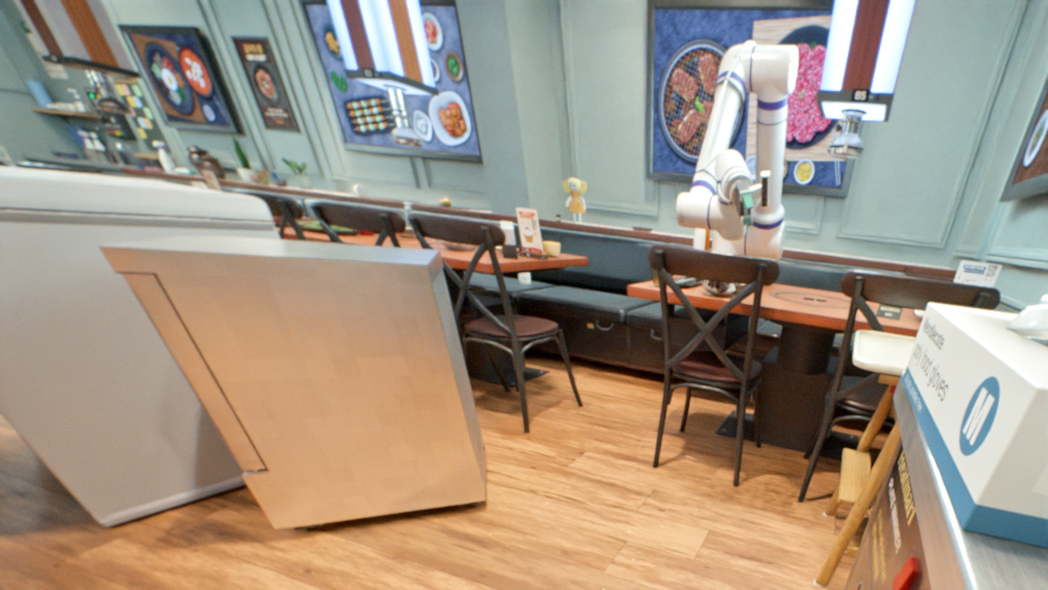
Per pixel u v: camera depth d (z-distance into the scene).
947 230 2.994
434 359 1.241
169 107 4.254
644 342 2.806
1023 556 0.171
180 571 1.202
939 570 0.185
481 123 3.112
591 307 2.758
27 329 1.076
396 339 1.178
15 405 1.097
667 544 1.507
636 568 1.390
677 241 3.108
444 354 1.245
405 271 1.109
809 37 2.676
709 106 2.997
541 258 2.170
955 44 2.559
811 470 1.753
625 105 3.196
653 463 1.947
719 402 2.761
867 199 3.058
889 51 1.351
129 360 1.225
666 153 3.216
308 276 1.039
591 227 3.236
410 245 2.143
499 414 2.283
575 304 2.782
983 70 2.579
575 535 1.500
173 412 1.330
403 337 1.183
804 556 1.525
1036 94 2.088
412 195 4.050
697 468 1.993
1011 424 0.160
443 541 1.409
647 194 3.457
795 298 1.862
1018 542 0.179
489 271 1.859
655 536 1.539
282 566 1.253
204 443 1.411
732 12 2.721
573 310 2.800
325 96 3.815
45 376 1.120
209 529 1.351
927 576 0.256
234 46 3.808
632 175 3.419
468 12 2.793
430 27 3.248
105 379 1.202
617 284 3.164
